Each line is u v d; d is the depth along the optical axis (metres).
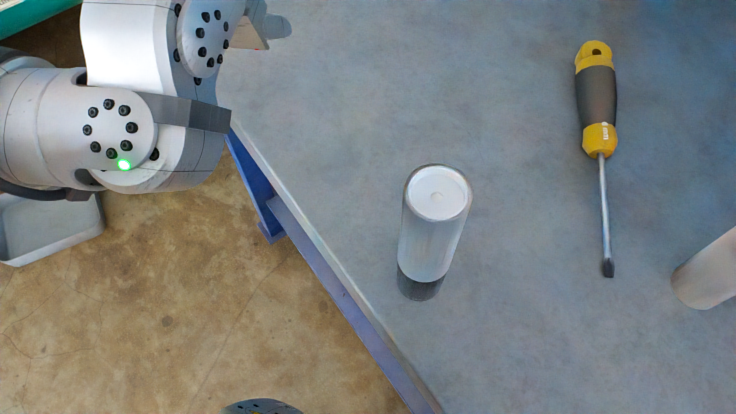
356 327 1.079
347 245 0.408
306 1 0.522
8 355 1.249
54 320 1.285
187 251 1.359
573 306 0.384
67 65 1.640
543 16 0.509
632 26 0.502
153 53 0.226
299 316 1.281
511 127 0.453
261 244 1.365
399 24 0.507
